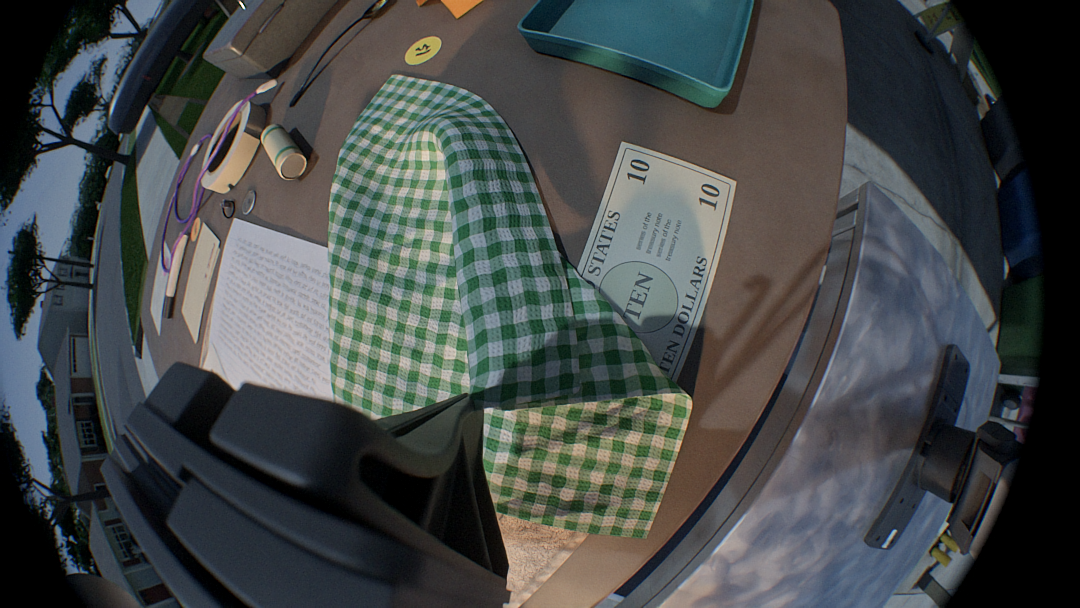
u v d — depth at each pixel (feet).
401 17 0.708
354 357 0.569
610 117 0.529
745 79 0.459
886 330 0.437
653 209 0.500
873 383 0.439
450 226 0.588
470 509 0.274
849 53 1.945
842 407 0.466
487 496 0.348
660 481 0.458
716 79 0.464
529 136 0.567
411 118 0.637
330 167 0.699
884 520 0.322
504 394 0.412
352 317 0.571
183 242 0.939
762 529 0.488
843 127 0.390
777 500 0.489
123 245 8.980
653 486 0.461
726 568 0.497
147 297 1.176
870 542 0.324
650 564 1.719
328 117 0.728
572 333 0.472
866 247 0.469
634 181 0.511
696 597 0.503
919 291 0.395
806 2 0.387
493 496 0.513
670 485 0.456
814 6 0.379
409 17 0.698
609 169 0.525
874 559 0.308
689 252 0.480
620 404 0.488
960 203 1.255
